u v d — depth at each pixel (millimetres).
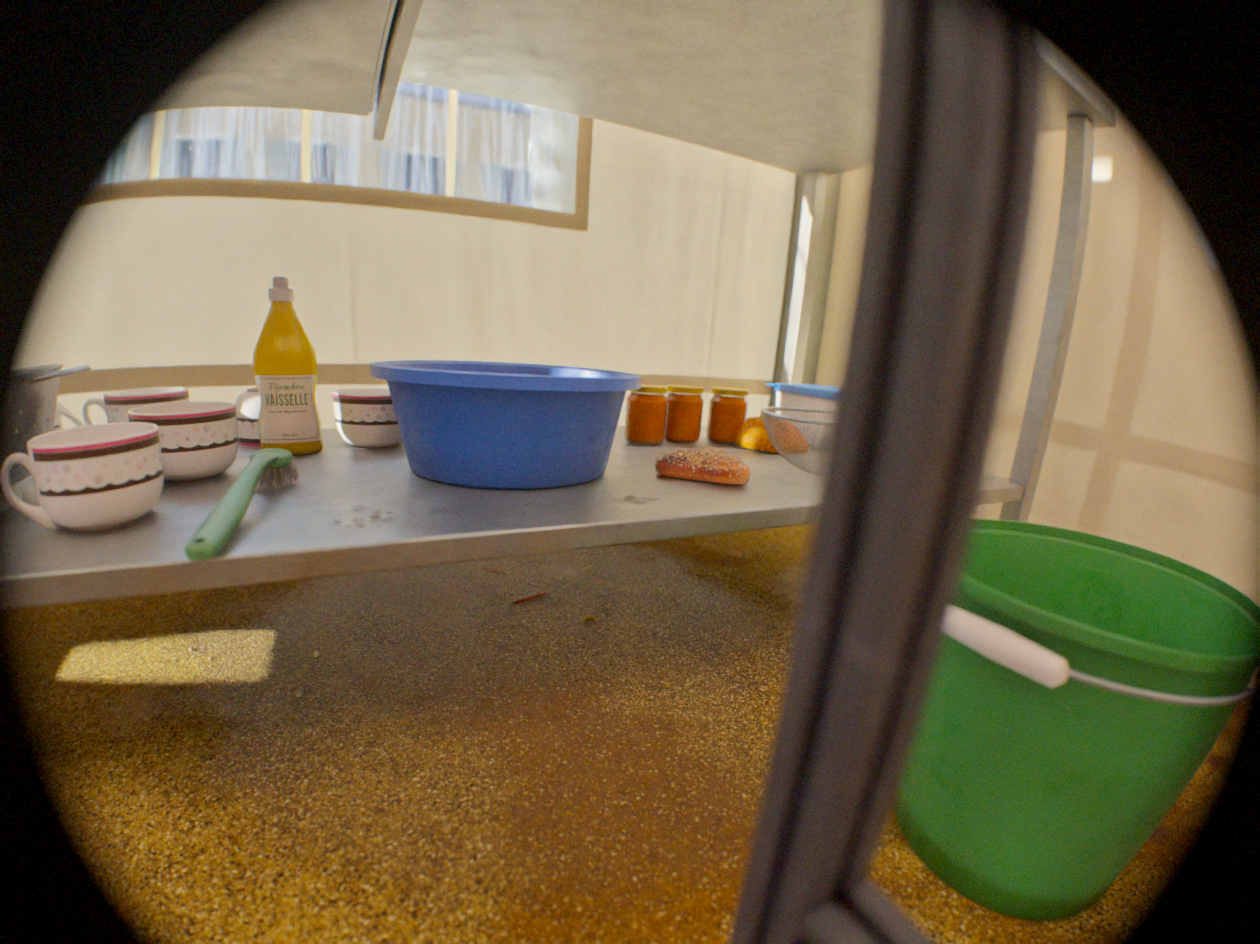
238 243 894
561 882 418
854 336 146
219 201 857
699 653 767
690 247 1284
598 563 1060
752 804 509
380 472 641
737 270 1356
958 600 382
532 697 646
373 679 655
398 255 1023
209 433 542
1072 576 508
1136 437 860
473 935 368
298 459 682
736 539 1254
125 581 350
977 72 105
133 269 822
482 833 457
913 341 131
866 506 157
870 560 149
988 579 531
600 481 670
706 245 1300
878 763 176
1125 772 312
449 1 590
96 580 340
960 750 393
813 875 177
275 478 541
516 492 595
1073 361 939
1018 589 530
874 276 138
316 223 942
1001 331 132
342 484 581
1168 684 283
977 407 138
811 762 186
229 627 733
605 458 673
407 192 991
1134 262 817
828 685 176
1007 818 368
